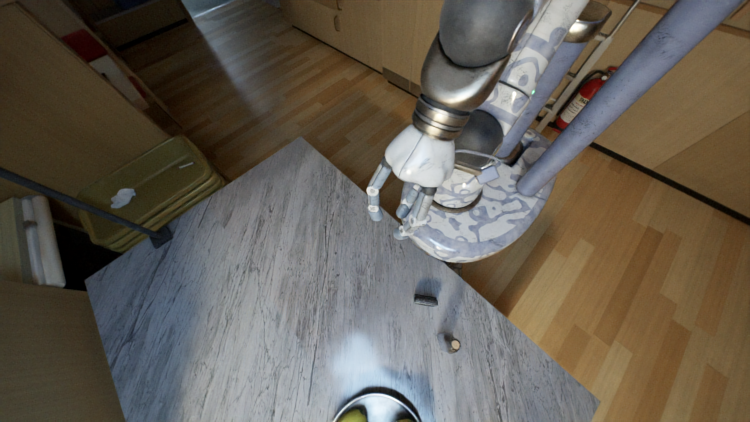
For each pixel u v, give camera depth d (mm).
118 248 916
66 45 774
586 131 391
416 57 1874
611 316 1299
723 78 1199
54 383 549
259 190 866
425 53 1791
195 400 574
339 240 755
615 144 1731
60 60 764
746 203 1434
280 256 740
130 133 1011
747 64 1122
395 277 690
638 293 1347
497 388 554
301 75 2545
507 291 1392
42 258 760
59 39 755
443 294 660
